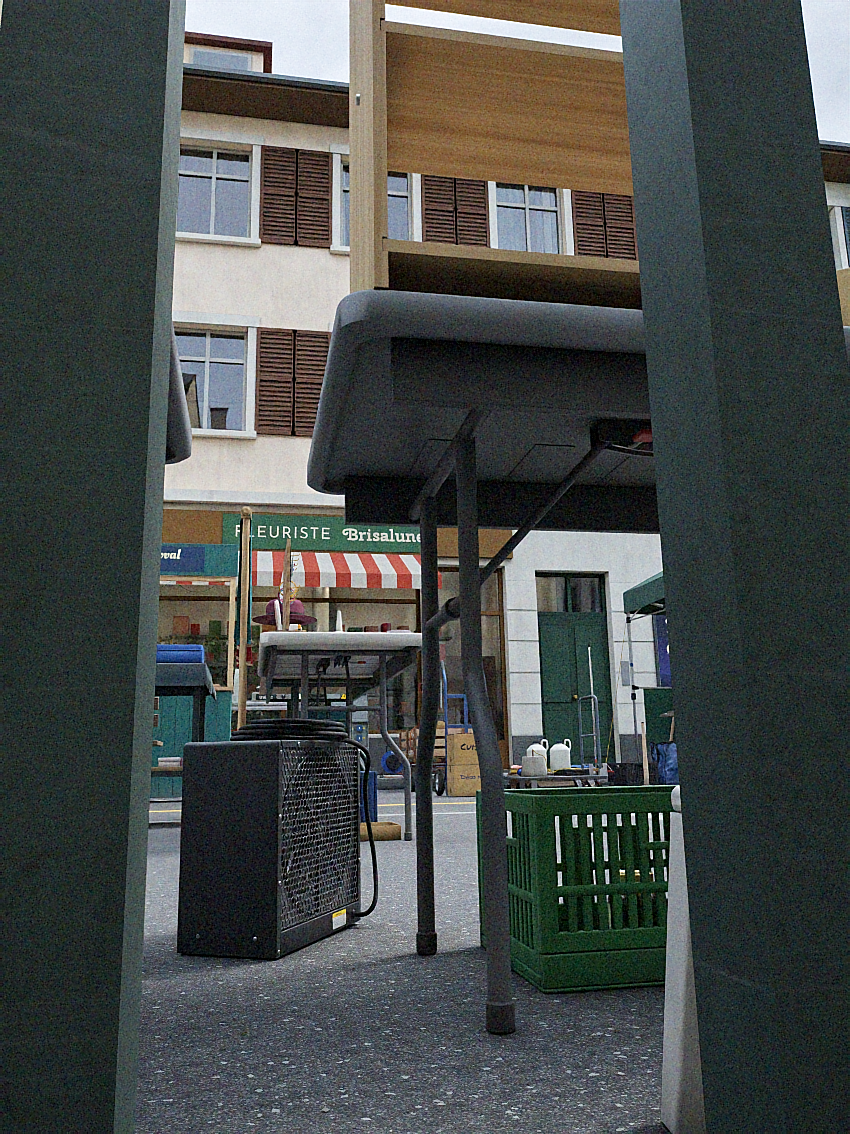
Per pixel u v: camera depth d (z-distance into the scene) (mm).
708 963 148
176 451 1302
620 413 1005
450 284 1012
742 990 138
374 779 3464
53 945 114
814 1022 130
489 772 941
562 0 1295
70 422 129
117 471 129
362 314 927
